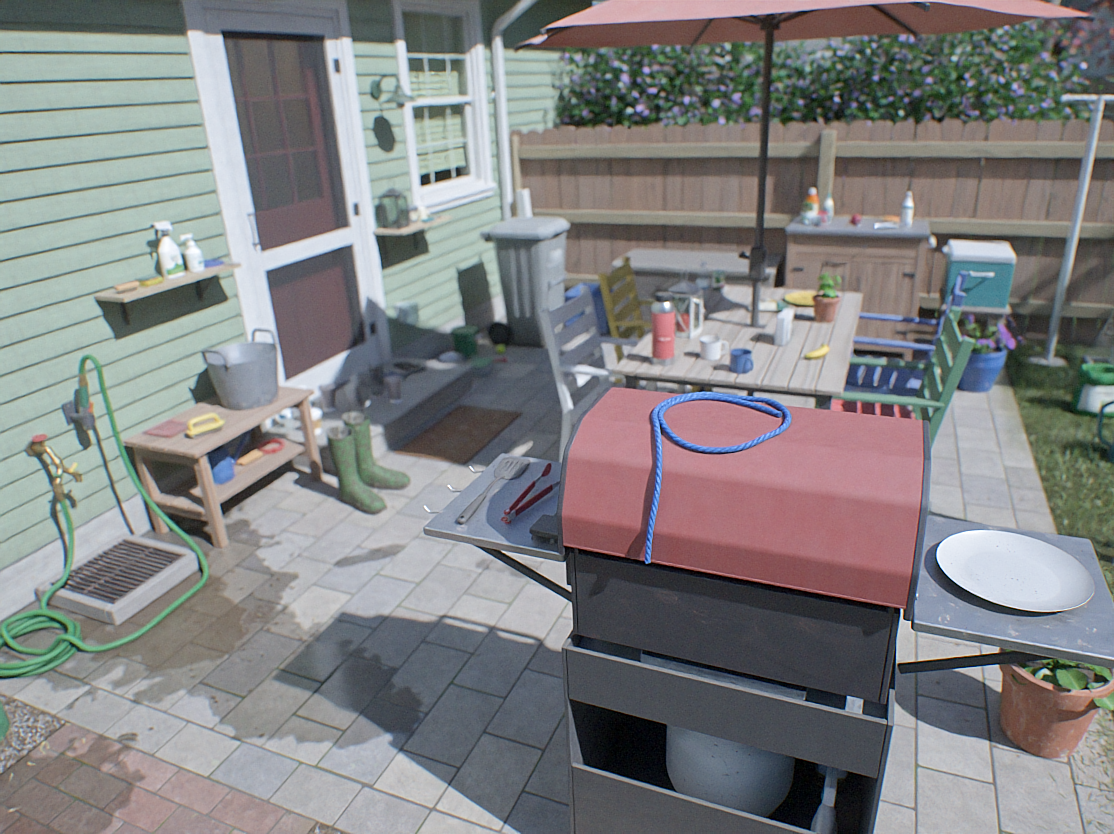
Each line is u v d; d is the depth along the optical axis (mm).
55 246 2986
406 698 2497
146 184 3338
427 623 2849
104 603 2910
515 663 2630
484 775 2200
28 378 2953
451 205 5647
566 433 3571
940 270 5490
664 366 3176
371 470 3818
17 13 2740
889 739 1415
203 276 3451
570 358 3536
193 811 2118
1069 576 1440
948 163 5217
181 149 3484
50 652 2674
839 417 1515
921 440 1404
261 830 2055
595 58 7142
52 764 2285
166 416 3580
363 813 2095
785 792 1804
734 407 1584
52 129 2918
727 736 1561
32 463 3004
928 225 5092
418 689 2533
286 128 4070
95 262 3151
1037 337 5407
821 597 1412
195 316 3666
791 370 3070
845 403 3356
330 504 3714
